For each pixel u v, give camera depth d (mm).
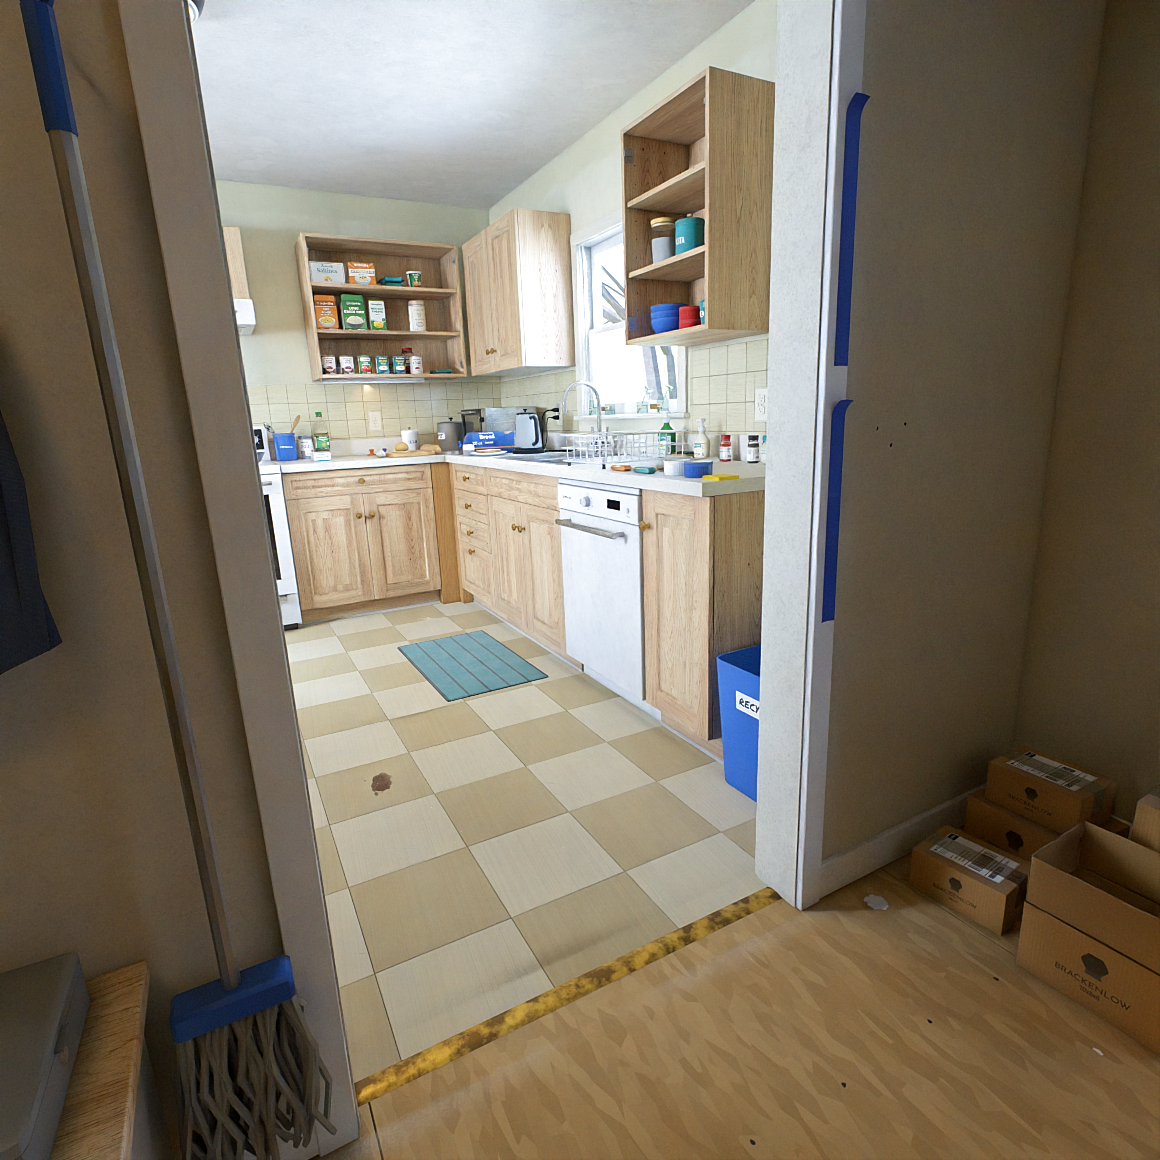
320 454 3784
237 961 863
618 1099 1121
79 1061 729
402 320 4275
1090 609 1647
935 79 1253
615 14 2311
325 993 1000
